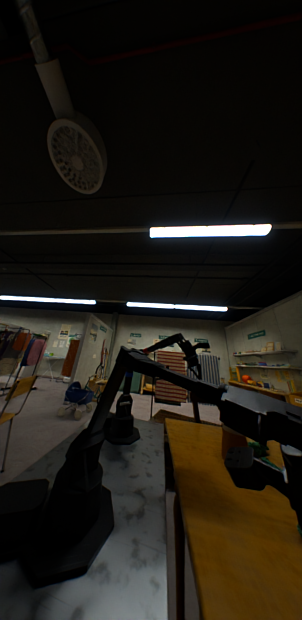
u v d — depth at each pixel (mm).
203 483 390
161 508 372
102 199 2145
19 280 5027
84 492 310
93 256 3398
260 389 2948
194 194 1956
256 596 202
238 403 192
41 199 2241
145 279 4114
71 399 2469
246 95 1217
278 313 3114
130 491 411
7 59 1153
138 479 455
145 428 807
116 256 3313
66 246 3173
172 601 638
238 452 231
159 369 308
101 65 1158
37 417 2225
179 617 519
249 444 577
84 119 1164
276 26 965
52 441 1674
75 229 2000
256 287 3912
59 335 6160
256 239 2513
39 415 2300
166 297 5087
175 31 1012
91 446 379
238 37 1009
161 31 1017
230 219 2228
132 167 1751
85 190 1517
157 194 2011
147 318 6037
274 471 193
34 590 224
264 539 273
